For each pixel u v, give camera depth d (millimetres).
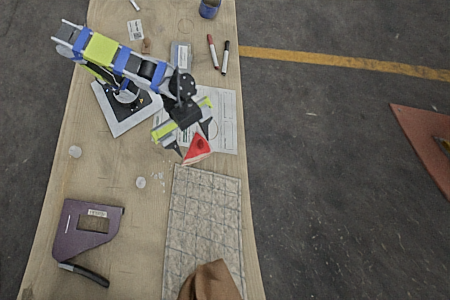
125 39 1214
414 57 2149
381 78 2066
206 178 967
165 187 958
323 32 2232
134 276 861
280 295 1556
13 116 1916
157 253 881
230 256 880
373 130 1904
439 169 1832
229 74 1145
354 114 1944
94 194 947
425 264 1669
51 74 2054
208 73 1146
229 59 1175
